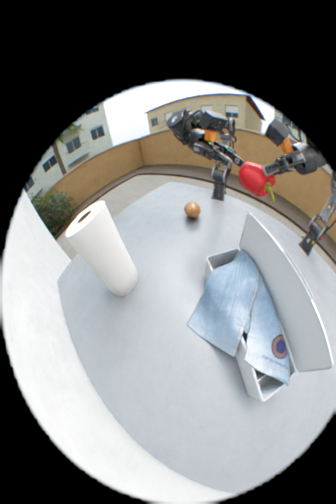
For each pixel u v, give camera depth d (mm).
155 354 277
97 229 184
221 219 493
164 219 516
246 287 233
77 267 447
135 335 300
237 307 233
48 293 391
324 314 257
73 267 452
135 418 205
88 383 311
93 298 360
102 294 364
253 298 231
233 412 200
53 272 563
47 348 216
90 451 96
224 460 137
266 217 511
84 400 229
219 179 492
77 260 471
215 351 271
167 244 436
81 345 288
